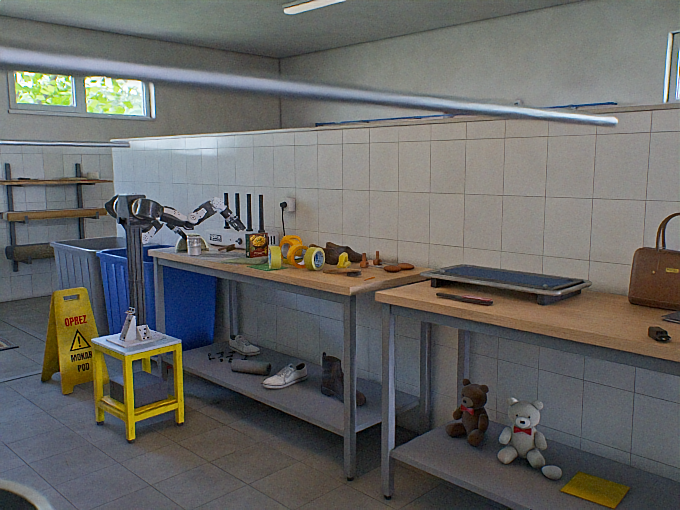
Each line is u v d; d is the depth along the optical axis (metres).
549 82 6.012
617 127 2.427
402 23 6.577
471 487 2.337
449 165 2.984
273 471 2.891
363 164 3.370
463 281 2.511
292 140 3.753
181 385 3.370
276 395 3.227
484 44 6.457
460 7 5.923
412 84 7.146
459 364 2.967
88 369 3.989
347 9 5.972
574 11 5.782
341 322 3.614
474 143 2.876
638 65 5.443
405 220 3.206
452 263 3.028
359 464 2.954
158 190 4.918
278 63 8.696
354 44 7.703
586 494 2.253
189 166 4.572
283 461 2.986
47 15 6.232
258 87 0.219
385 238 3.313
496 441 2.690
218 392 3.889
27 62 0.166
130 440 3.185
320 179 3.617
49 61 0.169
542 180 2.662
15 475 2.879
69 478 2.845
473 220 2.921
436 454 2.571
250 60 8.363
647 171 2.367
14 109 6.491
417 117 6.996
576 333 1.958
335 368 3.183
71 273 4.864
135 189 5.176
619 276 2.478
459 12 6.118
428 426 3.172
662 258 2.198
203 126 7.952
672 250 2.215
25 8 5.961
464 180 2.934
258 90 0.219
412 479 2.814
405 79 7.209
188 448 3.129
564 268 2.633
